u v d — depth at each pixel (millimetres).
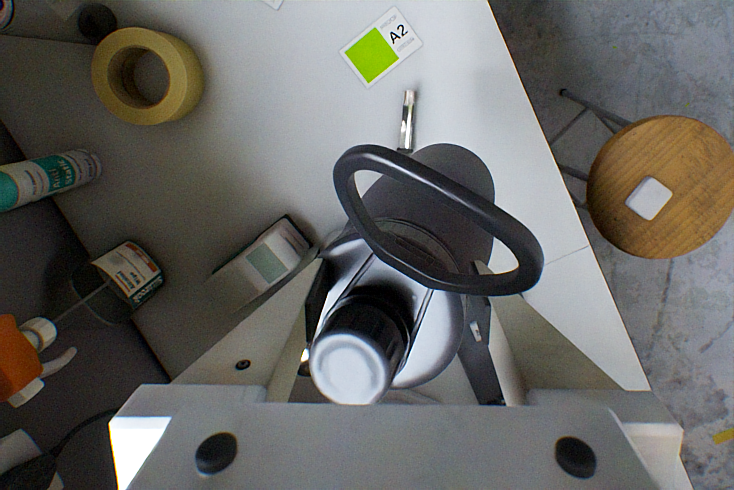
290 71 580
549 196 613
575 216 619
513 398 108
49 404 503
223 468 62
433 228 181
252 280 564
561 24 1433
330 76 581
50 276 573
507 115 591
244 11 565
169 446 66
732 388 1694
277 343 113
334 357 143
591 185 907
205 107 589
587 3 1420
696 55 1452
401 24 566
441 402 677
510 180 609
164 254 629
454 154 311
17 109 589
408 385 167
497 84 583
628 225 915
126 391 603
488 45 573
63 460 491
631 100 1481
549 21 1431
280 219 612
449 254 171
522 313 129
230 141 598
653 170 893
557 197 613
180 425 70
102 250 628
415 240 161
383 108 589
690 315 1635
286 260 559
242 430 69
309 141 598
